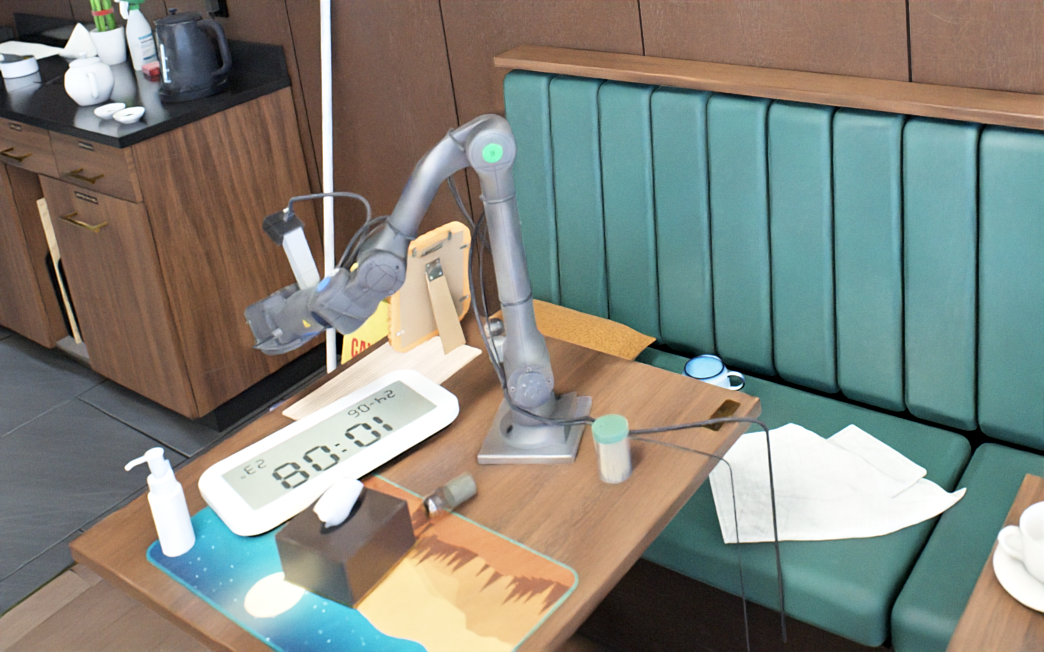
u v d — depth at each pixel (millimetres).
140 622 2184
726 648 1744
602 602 1893
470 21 2500
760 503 1743
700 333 2149
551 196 2329
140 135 2575
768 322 2062
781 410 1986
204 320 2756
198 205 2728
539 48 2365
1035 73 1783
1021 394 1789
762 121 1998
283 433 1527
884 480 1735
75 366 3225
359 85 2791
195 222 2722
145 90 2921
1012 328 1780
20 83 3117
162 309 2662
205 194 2744
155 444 2798
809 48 2011
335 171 2949
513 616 1196
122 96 2882
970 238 1800
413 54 2642
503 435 1502
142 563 1329
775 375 2222
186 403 2732
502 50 2467
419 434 1509
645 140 2155
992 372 1812
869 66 1951
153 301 2678
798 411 1978
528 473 1450
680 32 2169
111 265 2760
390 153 2794
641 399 1594
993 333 1800
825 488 1763
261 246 2897
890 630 1554
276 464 1466
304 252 1506
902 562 1600
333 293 1383
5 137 2928
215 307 2782
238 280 2839
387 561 1270
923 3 1860
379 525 1261
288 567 1258
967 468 1794
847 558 1607
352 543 1232
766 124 2004
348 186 2933
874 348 1932
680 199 2124
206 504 1434
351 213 2958
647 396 1600
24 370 3224
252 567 1304
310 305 1392
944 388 1867
